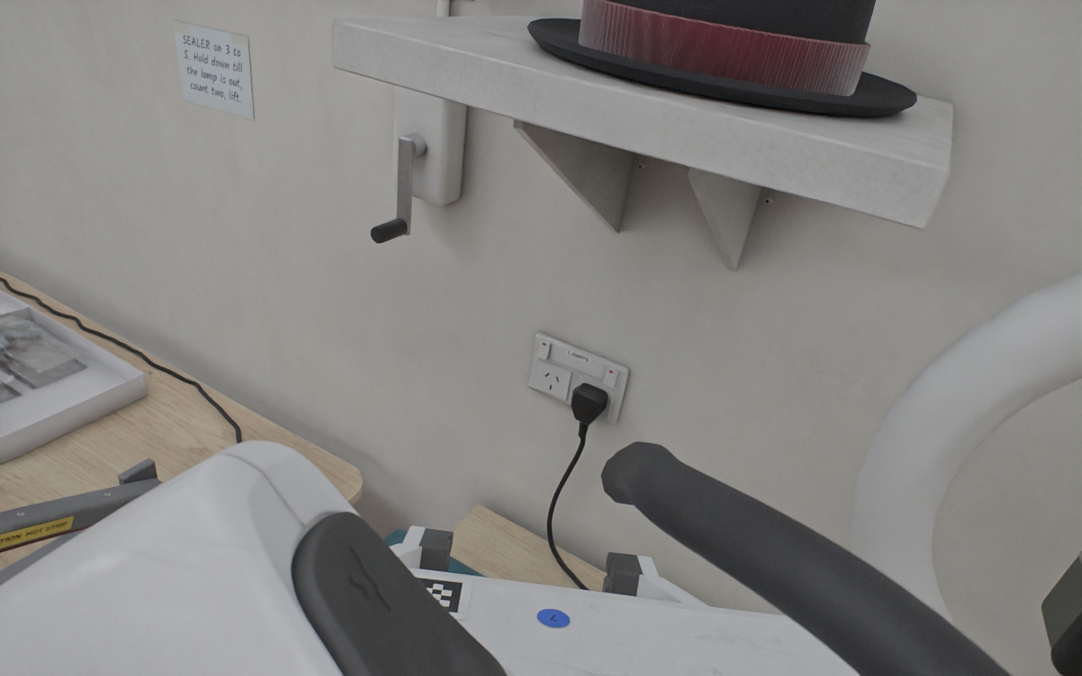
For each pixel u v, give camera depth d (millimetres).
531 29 431
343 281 900
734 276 635
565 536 873
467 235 771
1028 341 283
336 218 863
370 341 918
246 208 940
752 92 348
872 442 350
